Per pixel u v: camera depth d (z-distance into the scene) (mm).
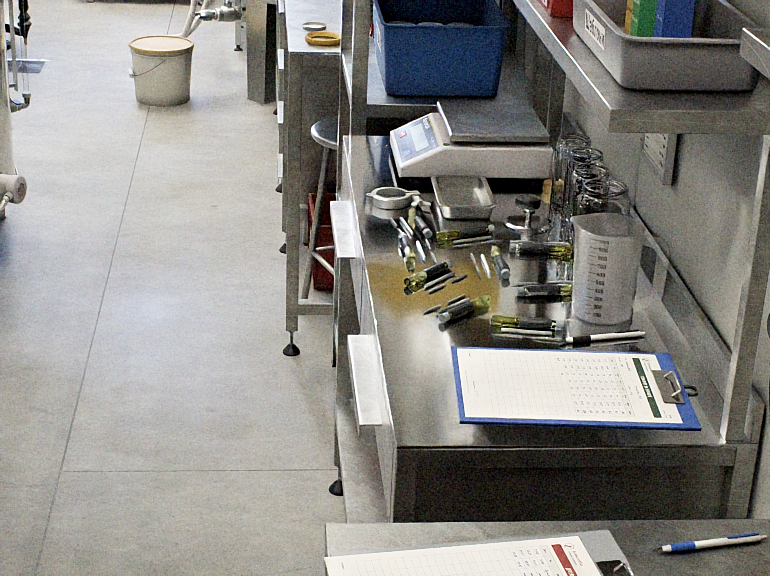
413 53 3269
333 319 3971
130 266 4624
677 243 2336
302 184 4726
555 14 2152
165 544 3195
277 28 6065
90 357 4021
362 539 1641
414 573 1577
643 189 2543
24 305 4319
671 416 1976
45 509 3305
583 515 1976
